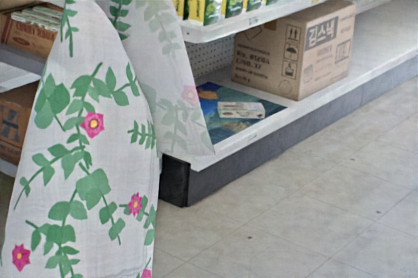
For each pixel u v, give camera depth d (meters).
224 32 2.825
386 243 2.851
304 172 3.279
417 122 3.800
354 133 3.641
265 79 3.451
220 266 2.660
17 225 0.446
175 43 0.478
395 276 2.675
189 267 2.642
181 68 0.482
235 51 3.493
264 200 3.059
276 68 3.408
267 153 3.313
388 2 4.846
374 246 2.829
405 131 3.700
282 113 3.285
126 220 0.470
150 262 0.497
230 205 3.009
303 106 3.368
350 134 3.628
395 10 4.708
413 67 4.279
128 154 0.462
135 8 0.475
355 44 4.109
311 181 3.216
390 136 3.641
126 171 0.463
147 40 0.483
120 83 0.451
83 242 0.447
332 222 2.953
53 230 0.440
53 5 2.870
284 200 3.069
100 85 0.444
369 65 3.854
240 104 3.252
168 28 0.476
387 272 2.693
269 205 3.029
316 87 3.489
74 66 0.439
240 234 2.839
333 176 3.266
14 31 2.716
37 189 0.441
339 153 3.453
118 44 0.448
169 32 0.477
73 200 0.443
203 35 2.735
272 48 3.393
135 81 0.461
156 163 0.487
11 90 2.828
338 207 3.051
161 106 0.499
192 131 0.496
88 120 0.443
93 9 0.437
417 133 3.691
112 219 0.460
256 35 3.418
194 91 0.484
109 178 0.455
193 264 2.659
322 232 2.888
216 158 2.973
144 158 0.474
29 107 2.715
